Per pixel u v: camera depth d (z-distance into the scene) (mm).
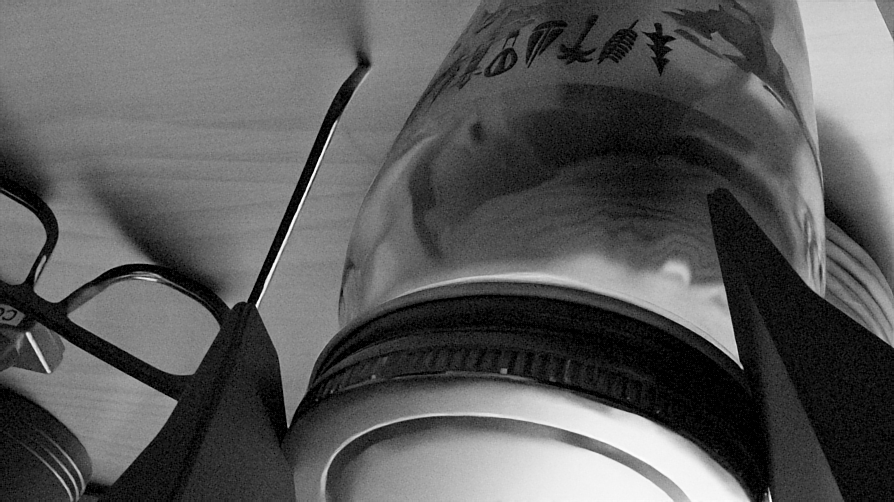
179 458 117
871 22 239
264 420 138
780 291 107
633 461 115
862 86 248
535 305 126
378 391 125
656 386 115
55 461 471
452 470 128
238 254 368
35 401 485
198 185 359
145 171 366
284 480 138
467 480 128
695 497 115
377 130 317
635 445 114
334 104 282
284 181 342
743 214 124
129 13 333
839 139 258
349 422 131
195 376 133
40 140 380
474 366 119
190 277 385
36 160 387
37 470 460
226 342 138
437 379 120
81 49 349
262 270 307
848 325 97
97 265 405
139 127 356
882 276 257
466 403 121
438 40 293
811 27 247
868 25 240
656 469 115
